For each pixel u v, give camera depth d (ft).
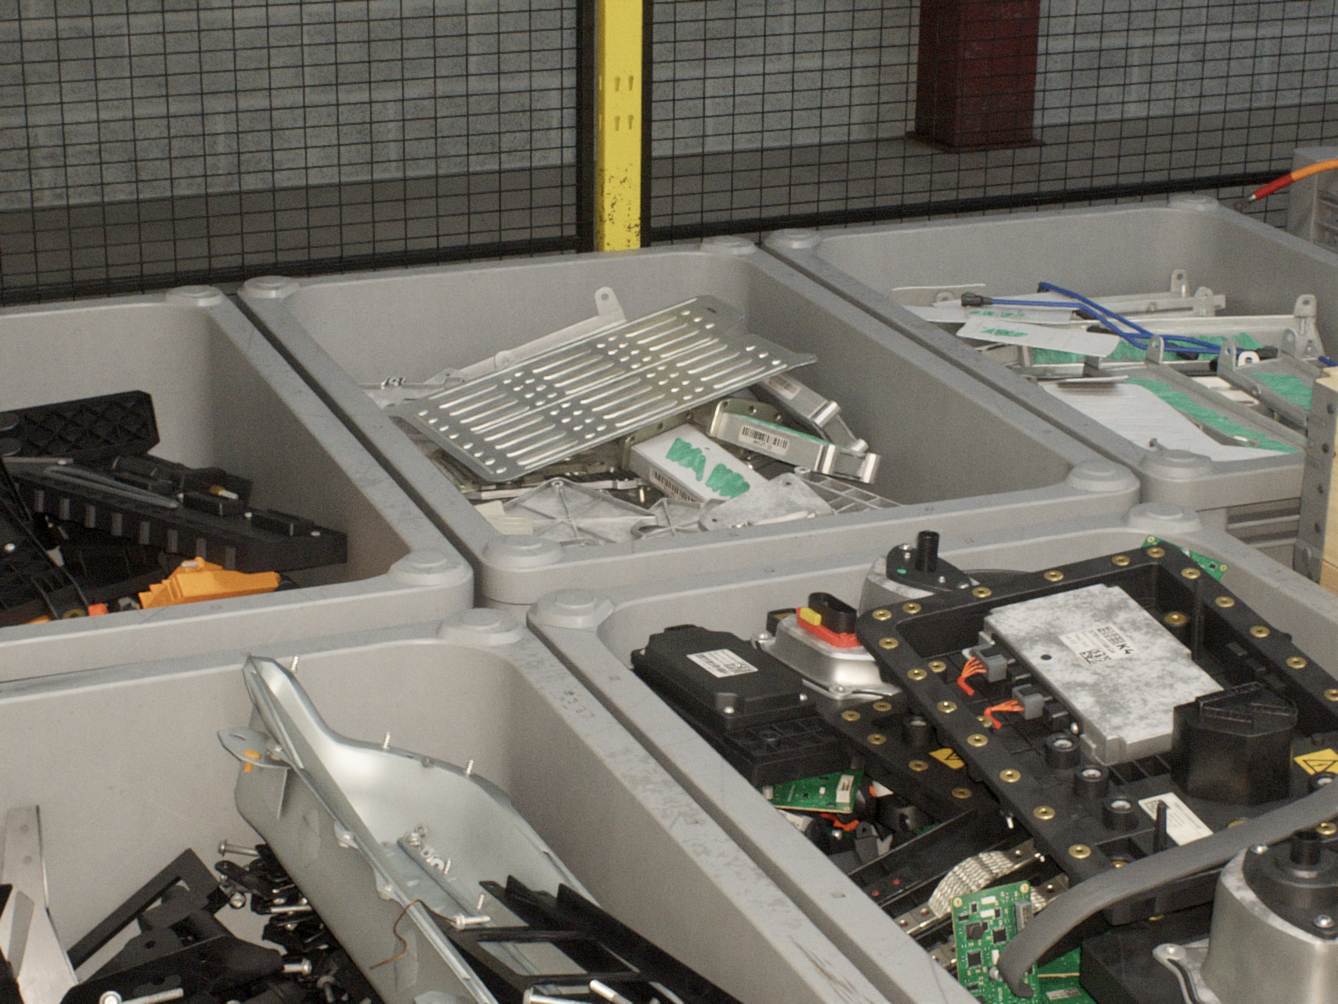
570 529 11.431
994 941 7.031
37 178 24.779
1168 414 12.263
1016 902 7.049
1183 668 7.762
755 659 8.643
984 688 7.998
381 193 25.490
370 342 13.049
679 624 9.311
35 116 24.593
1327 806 7.039
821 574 9.482
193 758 8.691
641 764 8.013
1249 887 6.561
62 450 11.885
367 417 11.010
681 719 8.316
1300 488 10.638
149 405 12.142
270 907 8.516
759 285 13.289
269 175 25.624
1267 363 12.965
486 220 24.583
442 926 7.502
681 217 24.776
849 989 6.812
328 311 12.921
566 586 9.546
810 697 8.505
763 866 7.535
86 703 8.491
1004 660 7.881
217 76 25.127
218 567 10.424
